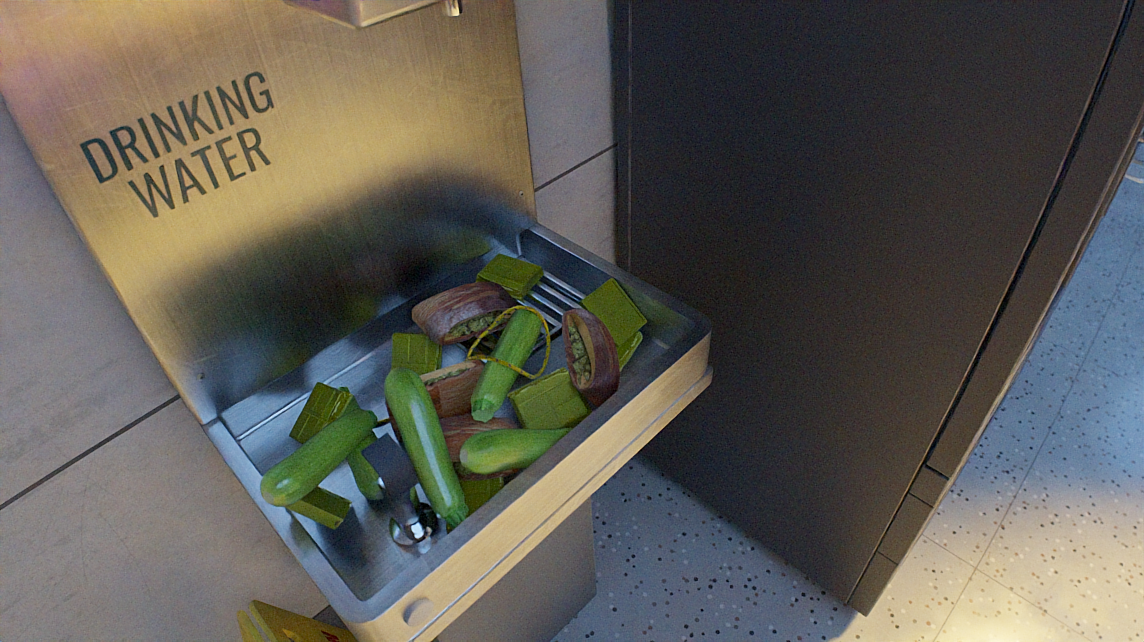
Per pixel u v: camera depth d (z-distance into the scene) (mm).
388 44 739
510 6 835
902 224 860
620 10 1009
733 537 1595
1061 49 622
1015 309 802
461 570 683
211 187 669
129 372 742
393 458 663
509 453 710
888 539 1194
